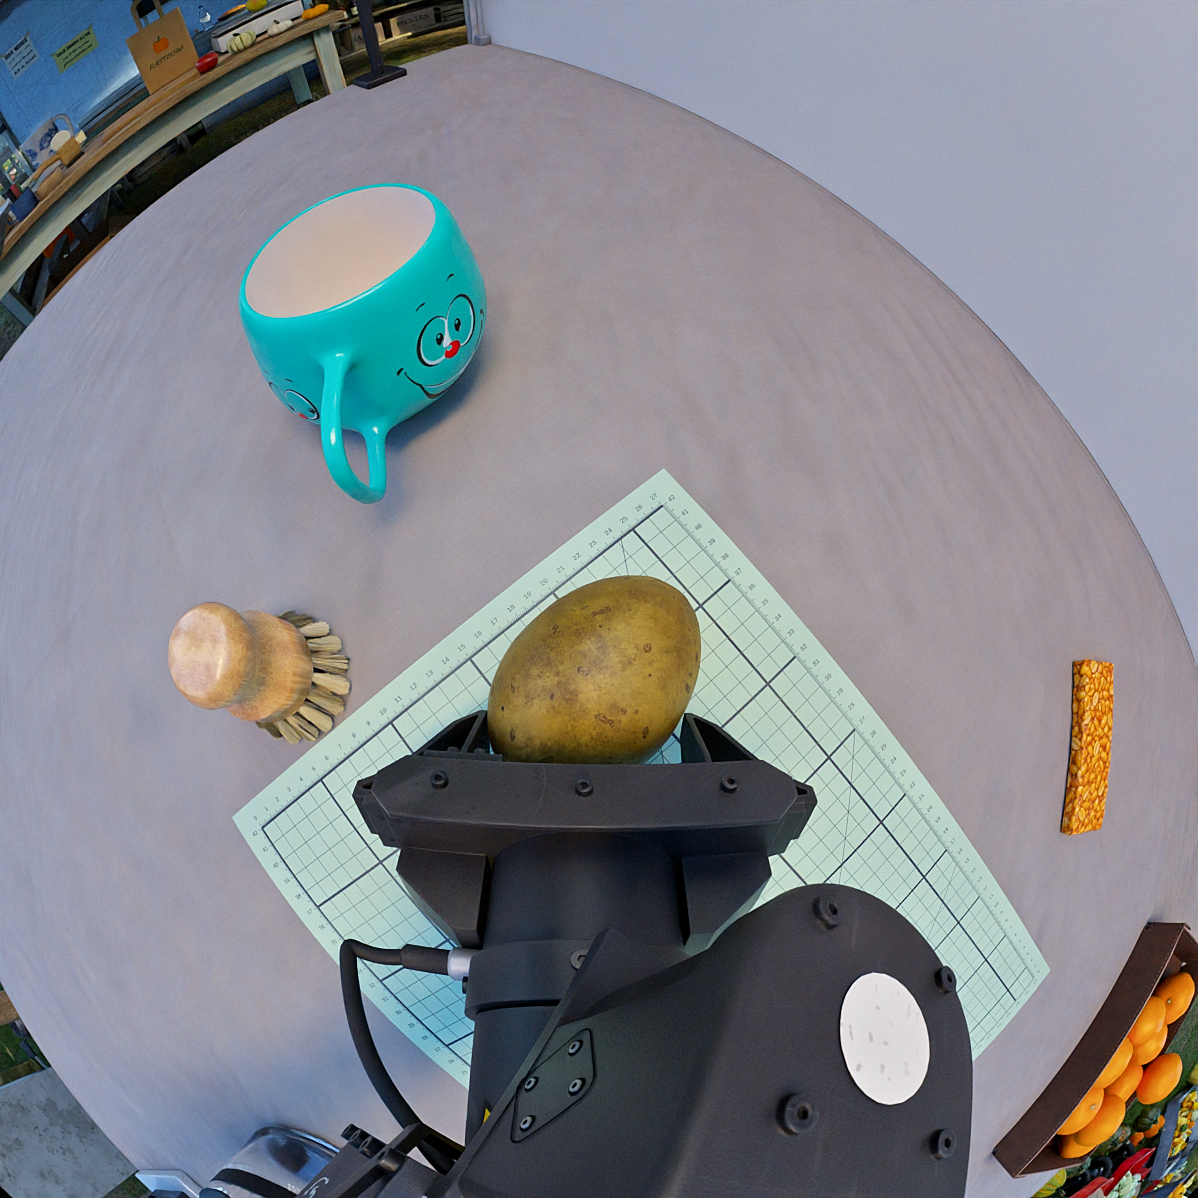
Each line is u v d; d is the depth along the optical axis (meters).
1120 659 0.253
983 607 0.259
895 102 0.232
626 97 0.396
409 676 0.238
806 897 0.064
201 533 0.256
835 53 0.228
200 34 0.983
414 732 0.232
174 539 0.254
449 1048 0.187
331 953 0.198
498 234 0.320
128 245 0.346
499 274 0.308
